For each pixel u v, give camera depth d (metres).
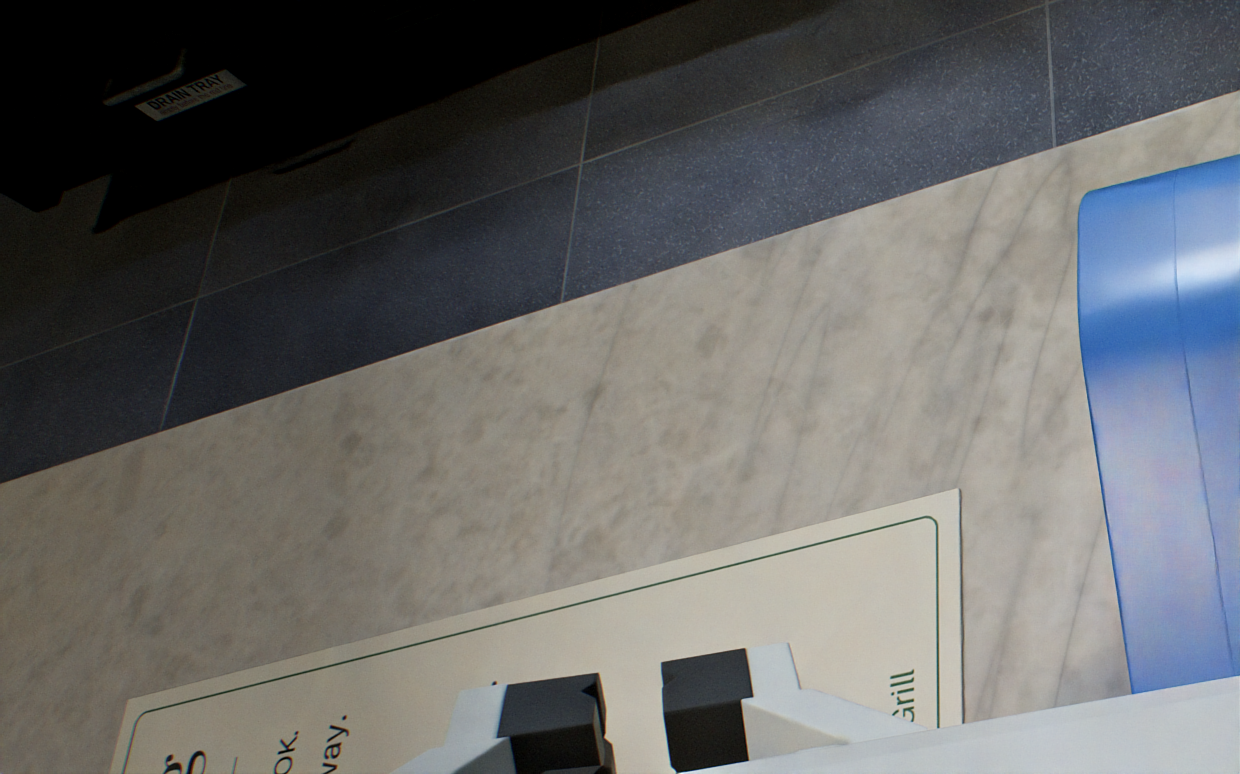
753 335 0.302
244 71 1.724
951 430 0.275
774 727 0.151
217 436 0.349
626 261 1.575
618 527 0.293
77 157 1.820
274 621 0.315
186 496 0.343
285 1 1.638
